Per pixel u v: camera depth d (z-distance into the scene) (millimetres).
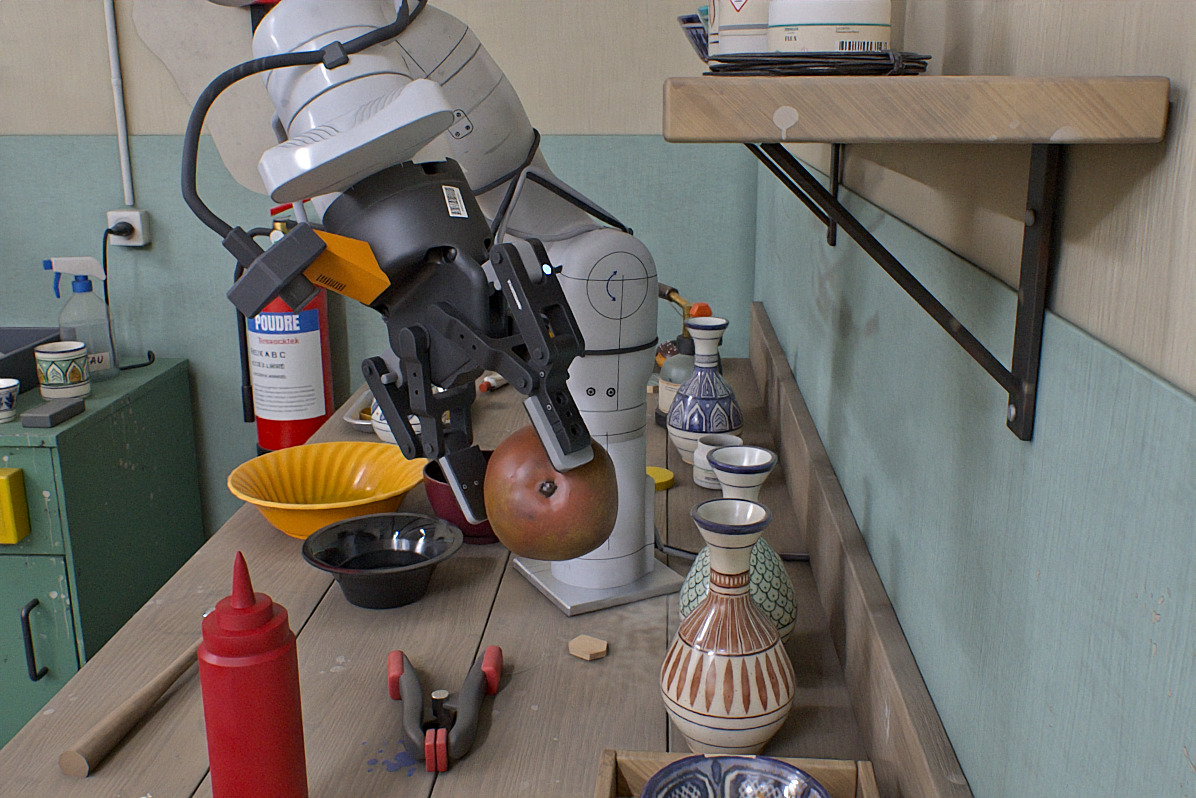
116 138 2178
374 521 1149
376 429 1489
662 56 2097
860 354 997
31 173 2203
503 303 556
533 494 542
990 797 593
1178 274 391
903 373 818
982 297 617
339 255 533
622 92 2117
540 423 534
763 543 937
